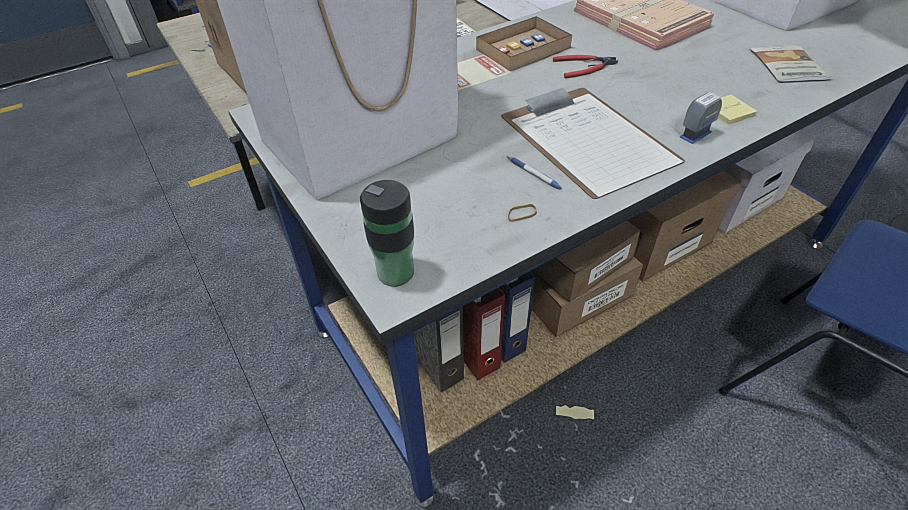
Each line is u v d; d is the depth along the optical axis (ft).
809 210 6.507
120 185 8.075
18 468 5.228
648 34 4.761
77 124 9.195
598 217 3.346
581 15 5.234
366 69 3.166
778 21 4.935
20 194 7.989
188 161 8.430
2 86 10.087
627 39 4.885
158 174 8.230
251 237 7.273
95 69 10.457
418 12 3.159
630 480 5.016
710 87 4.315
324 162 3.370
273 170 3.734
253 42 3.039
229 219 7.521
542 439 5.299
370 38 3.067
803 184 7.730
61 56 10.283
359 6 2.922
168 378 5.854
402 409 3.697
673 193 3.629
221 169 8.276
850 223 7.185
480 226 3.318
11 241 7.330
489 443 5.284
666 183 3.546
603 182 3.544
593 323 5.479
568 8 5.345
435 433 4.738
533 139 3.884
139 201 7.821
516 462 5.153
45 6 9.720
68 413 5.604
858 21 5.014
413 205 3.460
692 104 3.696
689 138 3.833
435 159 3.774
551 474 5.070
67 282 6.812
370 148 3.522
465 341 4.939
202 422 5.502
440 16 3.266
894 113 5.573
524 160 3.743
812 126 8.662
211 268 6.914
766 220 6.410
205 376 5.860
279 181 3.653
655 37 4.719
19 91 9.971
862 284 4.535
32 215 7.673
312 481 5.078
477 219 3.360
